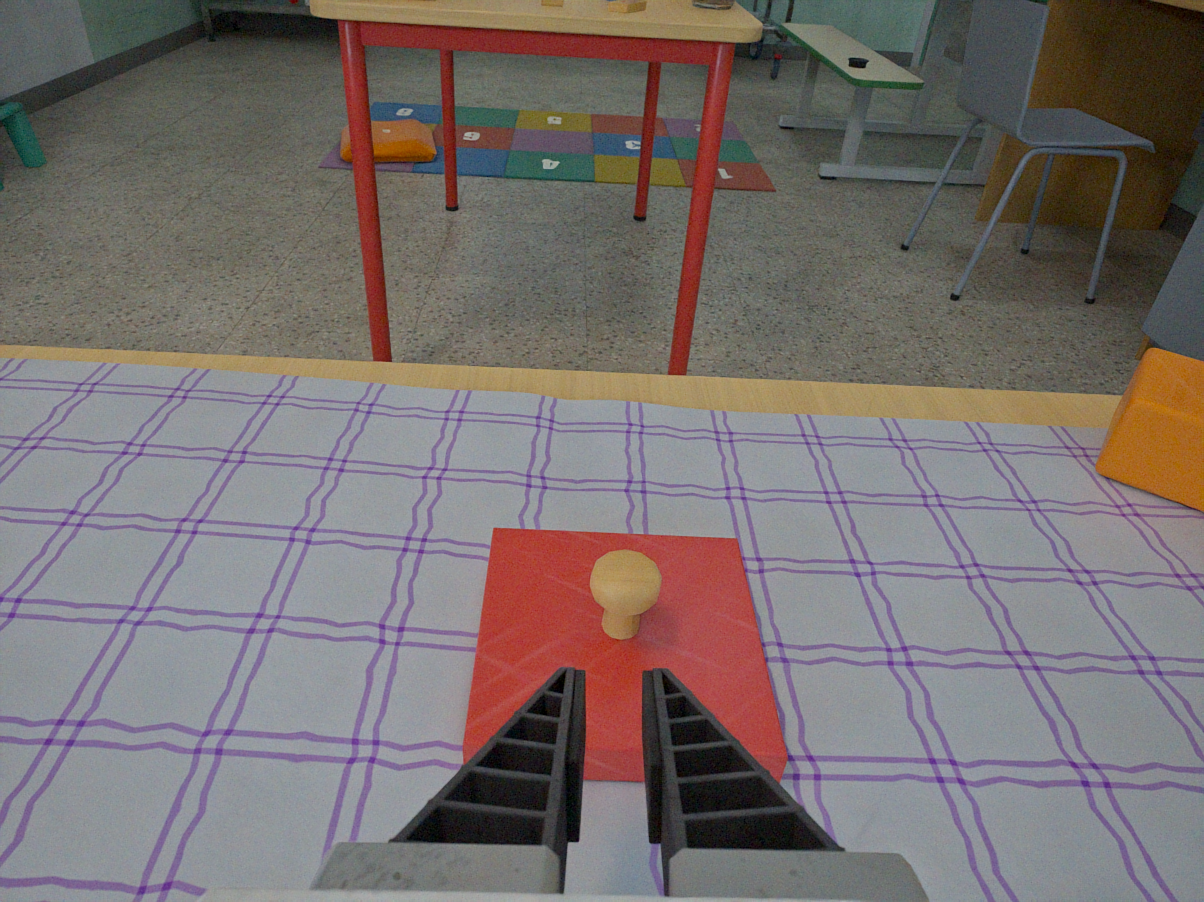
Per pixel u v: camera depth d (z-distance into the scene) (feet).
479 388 1.098
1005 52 6.435
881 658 0.745
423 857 0.306
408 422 1.017
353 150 4.502
